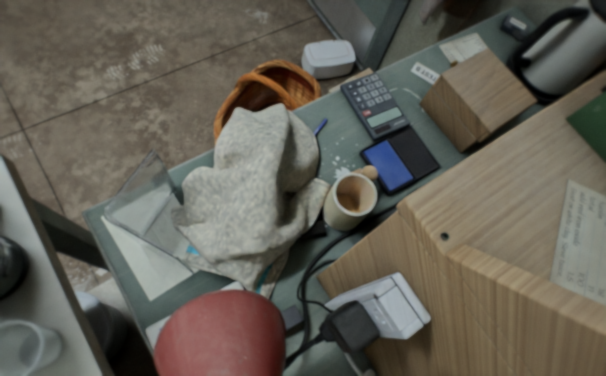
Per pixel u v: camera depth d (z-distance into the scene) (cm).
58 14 162.9
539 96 87.4
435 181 27.8
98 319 84.0
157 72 160.7
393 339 45.2
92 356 43.5
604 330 17.4
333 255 67.8
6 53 152.5
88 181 139.7
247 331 34.2
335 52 166.5
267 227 55.3
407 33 141.8
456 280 26.2
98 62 157.8
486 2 109.0
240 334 33.7
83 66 156.1
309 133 73.5
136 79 157.9
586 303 18.9
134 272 61.3
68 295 46.2
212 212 62.0
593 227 28.5
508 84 74.8
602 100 28.8
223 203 60.3
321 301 64.6
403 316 32.1
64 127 145.5
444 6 114.5
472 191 28.0
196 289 62.0
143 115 152.6
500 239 27.0
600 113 29.3
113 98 153.2
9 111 144.3
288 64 142.3
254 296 38.5
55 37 158.7
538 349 22.1
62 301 45.0
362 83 80.6
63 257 129.2
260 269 59.5
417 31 137.0
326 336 44.6
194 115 156.3
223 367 31.2
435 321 32.4
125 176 142.6
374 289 32.6
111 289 101.7
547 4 95.5
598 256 27.6
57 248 64.1
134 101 154.2
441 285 28.4
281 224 59.1
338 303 46.2
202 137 153.4
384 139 76.5
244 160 60.6
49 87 150.4
